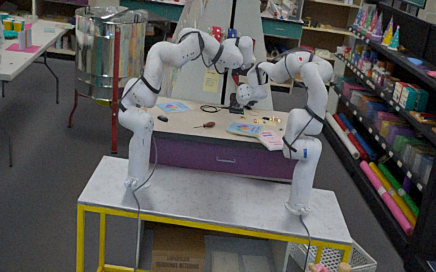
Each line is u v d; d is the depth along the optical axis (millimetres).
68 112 4936
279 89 6706
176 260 2731
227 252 2982
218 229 2010
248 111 2809
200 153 2448
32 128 4468
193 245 2779
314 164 2082
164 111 2599
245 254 3016
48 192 3531
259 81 2254
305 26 6765
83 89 4175
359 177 4238
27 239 3012
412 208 3686
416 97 3757
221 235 3152
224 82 3001
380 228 3776
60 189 3592
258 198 2223
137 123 2039
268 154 2475
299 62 2072
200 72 2807
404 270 3316
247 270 2869
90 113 5000
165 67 5141
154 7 6145
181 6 6134
